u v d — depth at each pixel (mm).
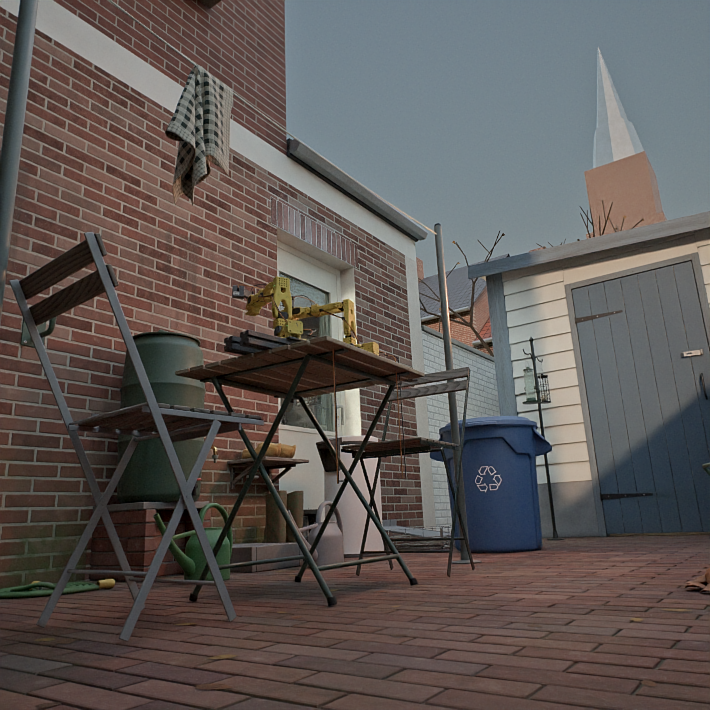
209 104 1857
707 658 876
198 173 1730
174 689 837
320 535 2177
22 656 1106
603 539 4197
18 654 1135
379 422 4838
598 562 2472
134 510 2584
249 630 1275
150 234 3312
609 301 4852
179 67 3738
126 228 3190
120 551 1597
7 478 2478
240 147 4070
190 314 3439
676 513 4301
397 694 767
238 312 3759
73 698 813
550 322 5112
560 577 1995
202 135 1787
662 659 896
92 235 1302
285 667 933
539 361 4869
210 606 1664
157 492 2605
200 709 740
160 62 3614
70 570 1465
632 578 1881
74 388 2787
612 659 894
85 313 2903
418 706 716
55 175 2910
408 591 1805
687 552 2777
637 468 4502
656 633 1061
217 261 3693
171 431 1574
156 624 1402
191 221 3579
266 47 4531
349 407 4713
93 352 2900
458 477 2354
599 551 3072
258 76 4383
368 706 724
